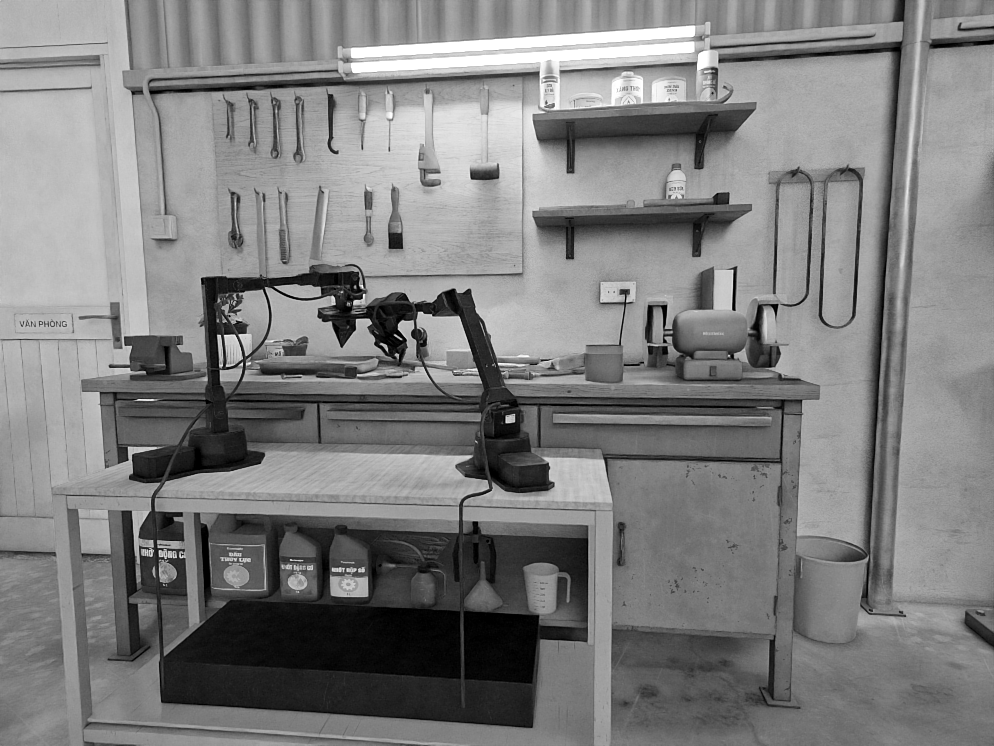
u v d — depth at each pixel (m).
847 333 2.213
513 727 1.380
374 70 2.215
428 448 1.703
